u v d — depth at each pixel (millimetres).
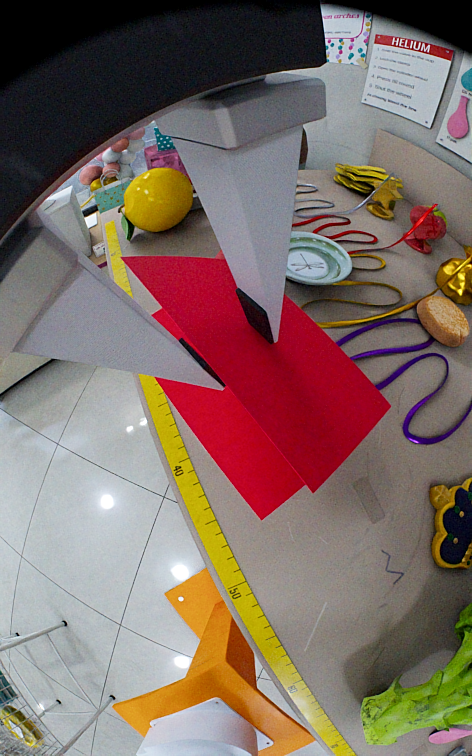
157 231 291
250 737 202
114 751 585
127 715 223
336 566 193
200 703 245
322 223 324
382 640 172
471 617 130
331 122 394
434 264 317
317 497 209
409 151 295
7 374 1037
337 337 255
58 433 1127
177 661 854
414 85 138
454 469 220
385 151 342
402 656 166
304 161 500
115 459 1107
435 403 240
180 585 955
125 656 837
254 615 179
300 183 374
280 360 130
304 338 157
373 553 196
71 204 638
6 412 1145
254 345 127
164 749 159
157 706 237
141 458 1114
